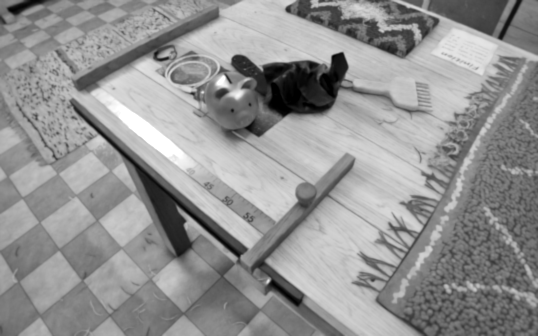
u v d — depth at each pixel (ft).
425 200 2.003
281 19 3.328
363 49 3.009
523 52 3.111
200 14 3.160
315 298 1.643
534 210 1.881
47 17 8.916
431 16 3.350
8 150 5.736
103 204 5.061
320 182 1.955
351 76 2.749
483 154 2.193
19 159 5.604
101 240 4.683
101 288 4.248
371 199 2.005
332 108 2.499
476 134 2.334
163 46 3.012
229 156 2.201
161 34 2.940
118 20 8.667
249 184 2.066
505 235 1.774
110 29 8.317
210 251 4.629
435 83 2.726
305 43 3.048
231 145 2.260
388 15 3.292
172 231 4.132
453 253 1.715
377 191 2.042
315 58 2.900
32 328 3.883
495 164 2.101
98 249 4.594
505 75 2.830
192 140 2.285
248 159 2.187
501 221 1.829
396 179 2.099
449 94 2.641
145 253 4.583
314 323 3.395
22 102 6.533
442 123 2.427
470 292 1.579
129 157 2.235
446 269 1.661
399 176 2.114
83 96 2.580
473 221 1.839
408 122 2.424
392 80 2.644
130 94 2.588
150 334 3.919
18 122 6.179
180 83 2.658
